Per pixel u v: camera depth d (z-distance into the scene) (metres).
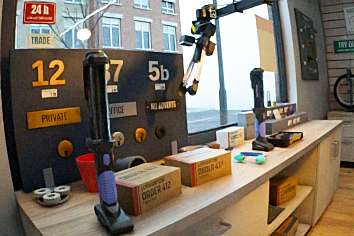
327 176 1.504
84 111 0.849
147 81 1.028
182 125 1.165
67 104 0.807
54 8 0.826
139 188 0.574
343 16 2.612
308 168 1.378
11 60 0.670
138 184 0.575
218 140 1.238
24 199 0.658
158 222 0.532
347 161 2.547
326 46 2.852
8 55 0.707
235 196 0.685
